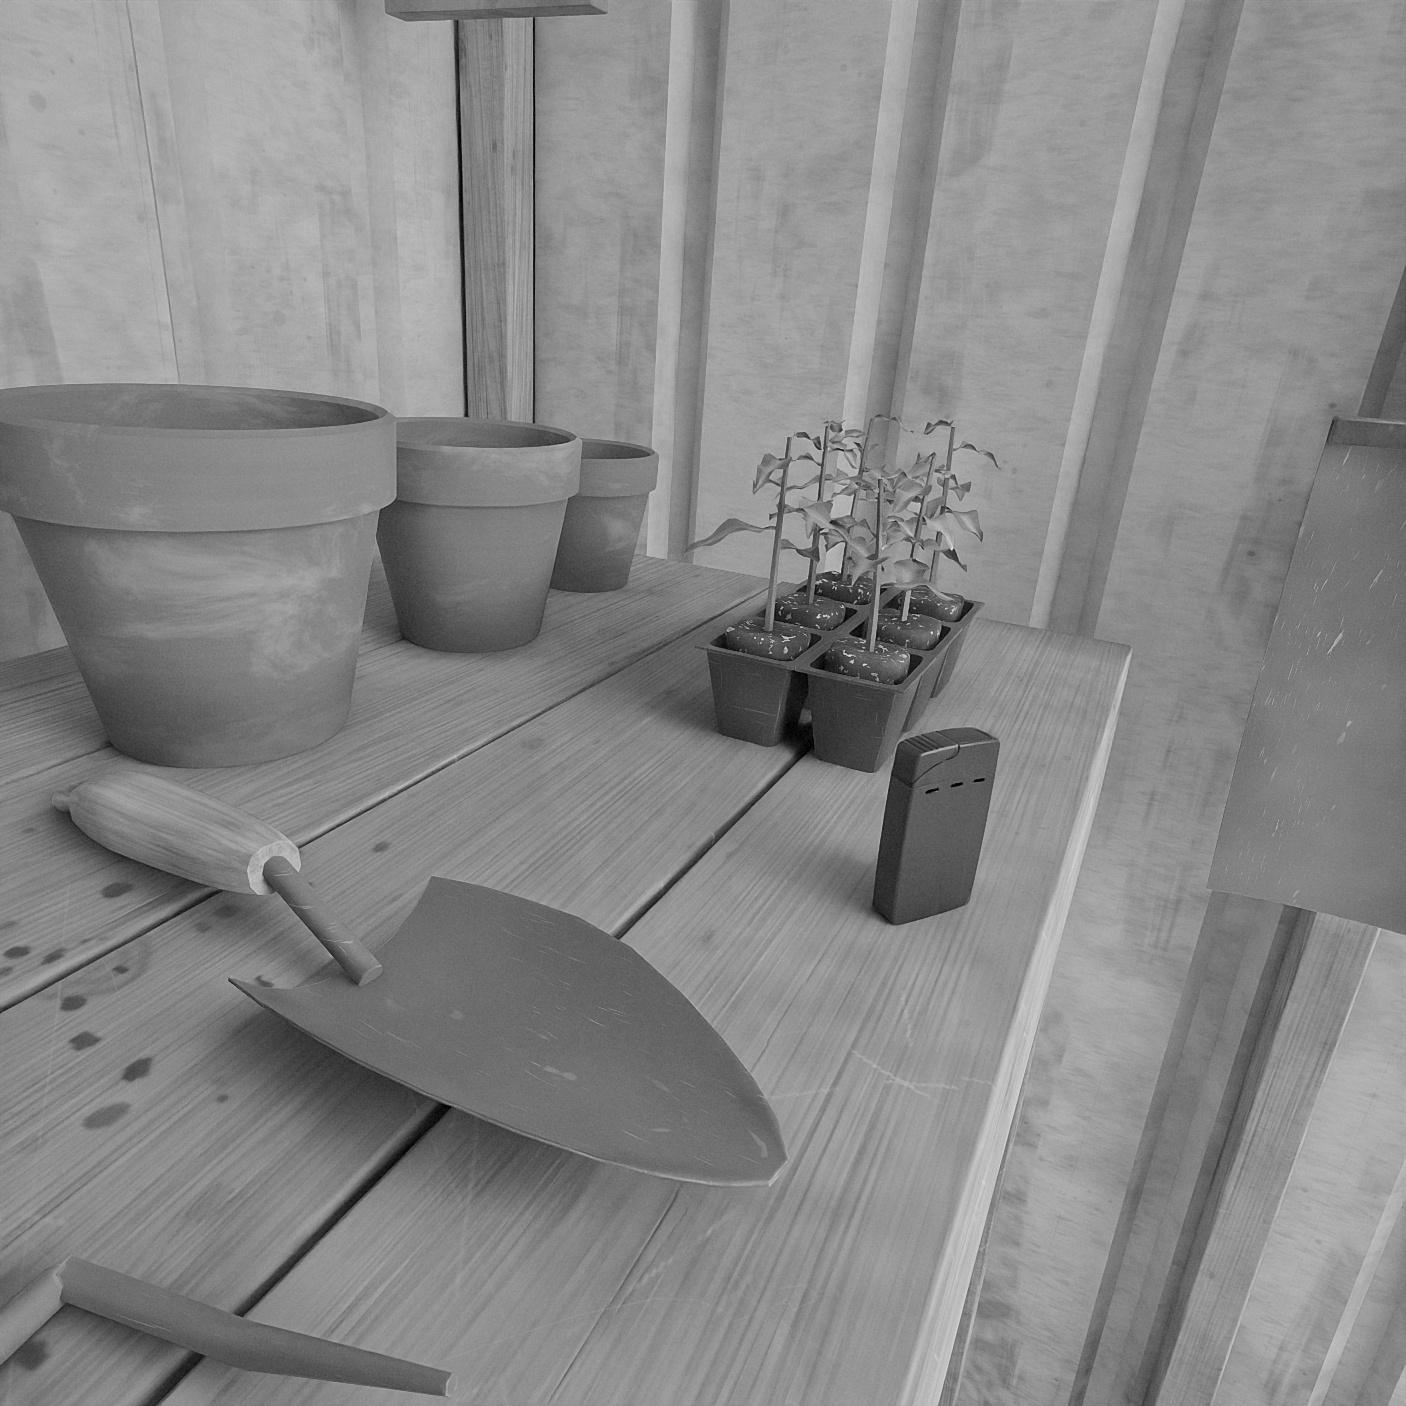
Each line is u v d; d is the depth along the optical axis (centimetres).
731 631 47.2
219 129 61.4
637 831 39.4
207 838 31.3
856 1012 30.2
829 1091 27.1
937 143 68.3
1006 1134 39.2
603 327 82.6
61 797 36.8
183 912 33.3
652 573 76.0
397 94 72.9
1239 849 63.8
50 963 30.0
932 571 54.7
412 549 53.9
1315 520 56.0
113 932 31.5
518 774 43.3
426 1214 22.8
